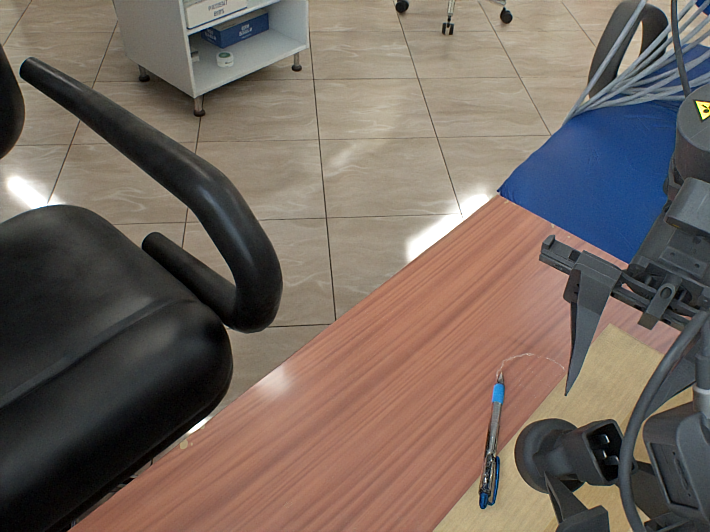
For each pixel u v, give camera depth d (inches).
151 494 19.88
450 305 25.93
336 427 21.79
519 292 26.59
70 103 38.91
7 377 32.30
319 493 20.12
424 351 24.23
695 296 16.74
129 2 83.58
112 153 81.49
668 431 10.85
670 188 17.49
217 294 39.81
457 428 21.95
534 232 29.29
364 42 105.85
